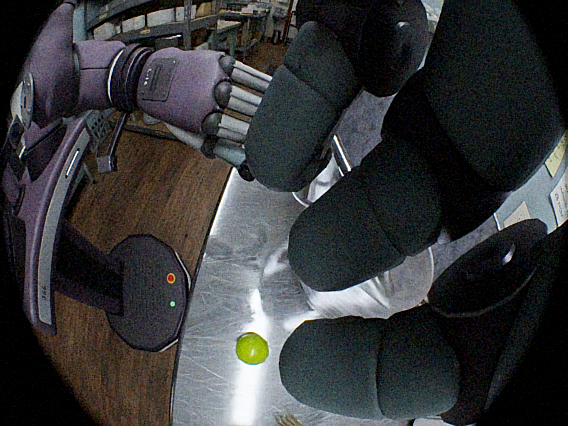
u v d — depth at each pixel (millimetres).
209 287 199
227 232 249
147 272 677
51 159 124
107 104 103
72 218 762
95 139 1163
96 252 438
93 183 1008
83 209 861
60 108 51
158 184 1240
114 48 83
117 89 92
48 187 104
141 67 104
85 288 299
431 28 554
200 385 120
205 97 108
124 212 1018
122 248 685
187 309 175
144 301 590
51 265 81
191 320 168
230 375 140
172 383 109
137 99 115
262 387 138
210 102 110
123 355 471
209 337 162
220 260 223
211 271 212
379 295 51
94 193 981
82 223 800
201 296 190
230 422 95
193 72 103
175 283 700
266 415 112
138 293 598
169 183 1273
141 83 107
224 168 1484
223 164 1506
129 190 1128
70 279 225
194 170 1402
